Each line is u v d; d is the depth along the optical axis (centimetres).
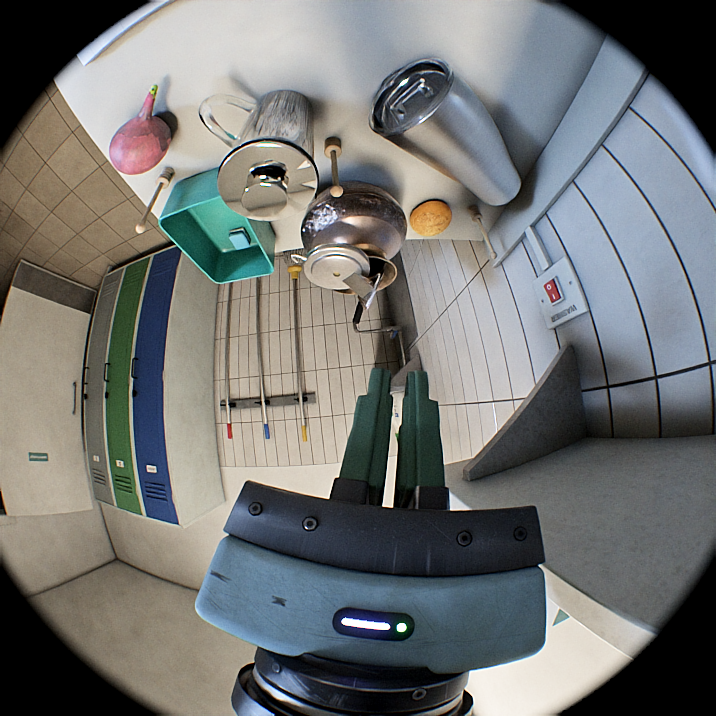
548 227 26.3
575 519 9.1
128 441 92.5
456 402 71.8
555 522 9.9
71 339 112.6
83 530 84.9
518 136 18.8
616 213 13.9
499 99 14.1
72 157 31.6
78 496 87.0
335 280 26.4
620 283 16.5
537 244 28.4
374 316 161.8
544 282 29.3
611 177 12.2
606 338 20.0
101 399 96.8
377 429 9.7
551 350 31.1
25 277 58.6
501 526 5.0
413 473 7.9
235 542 5.0
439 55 10.2
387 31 7.9
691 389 7.4
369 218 24.4
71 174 39.5
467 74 11.9
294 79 13.0
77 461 98.6
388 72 13.0
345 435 144.7
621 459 12.7
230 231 33.4
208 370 144.4
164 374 101.5
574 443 22.9
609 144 9.7
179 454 100.1
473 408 60.6
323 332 159.0
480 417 56.8
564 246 24.4
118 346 104.4
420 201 33.4
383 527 5.5
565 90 8.8
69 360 109.6
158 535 121.2
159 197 22.6
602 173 13.2
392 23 6.9
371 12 5.6
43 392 80.1
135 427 94.6
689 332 7.7
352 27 7.5
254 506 6.0
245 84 12.2
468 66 10.8
